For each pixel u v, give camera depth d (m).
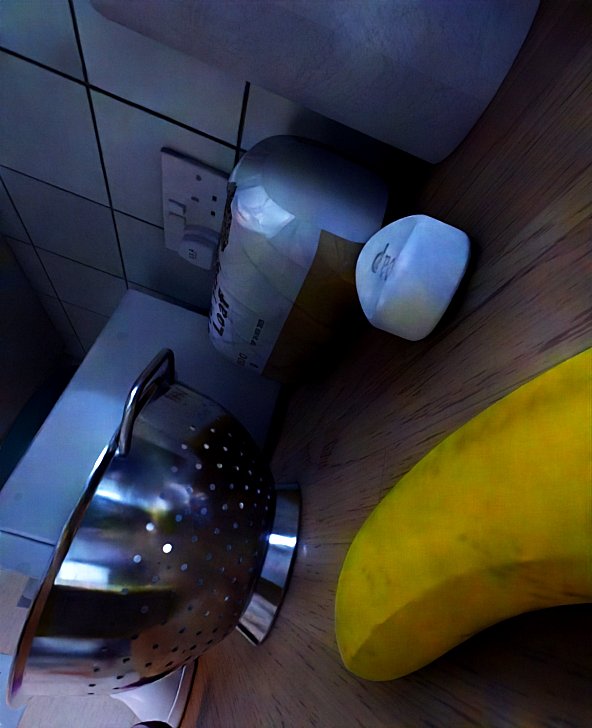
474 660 0.086
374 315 0.155
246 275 0.265
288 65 0.205
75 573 0.178
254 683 0.232
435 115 0.206
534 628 0.075
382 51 0.188
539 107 0.145
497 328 0.122
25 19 0.325
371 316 0.168
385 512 0.088
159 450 0.212
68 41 0.331
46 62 0.352
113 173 0.442
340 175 0.265
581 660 0.065
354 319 0.287
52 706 0.702
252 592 0.240
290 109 0.333
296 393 0.478
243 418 0.498
